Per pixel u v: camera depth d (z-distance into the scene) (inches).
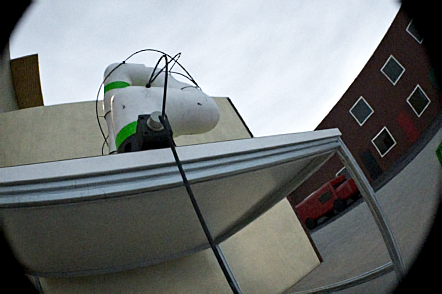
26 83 103.63
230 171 16.27
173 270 58.51
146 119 14.97
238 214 38.75
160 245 36.87
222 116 116.14
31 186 9.26
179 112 20.78
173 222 26.50
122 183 12.77
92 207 15.00
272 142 19.69
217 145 16.93
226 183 22.06
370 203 21.96
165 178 13.89
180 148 15.44
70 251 22.91
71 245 20.87
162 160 14.23
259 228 80.19
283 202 93.23
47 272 33.44
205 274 61.14
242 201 31.41
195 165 15.46
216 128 108.27
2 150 51.85
